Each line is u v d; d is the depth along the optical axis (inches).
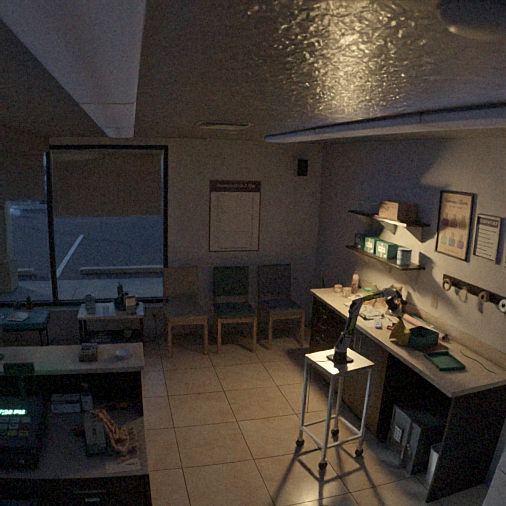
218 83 57.04
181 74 51.15
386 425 129.01
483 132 96.31
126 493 75.62
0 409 76.16
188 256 207.34
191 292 203.44
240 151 203.17
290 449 127.79
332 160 203.00
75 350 94.06
